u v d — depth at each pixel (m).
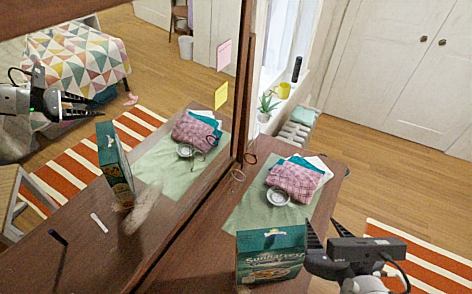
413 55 2.047
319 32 1.945
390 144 2.481
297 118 1.756
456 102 2.101
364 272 0.407
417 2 1.831
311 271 0.454
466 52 1.865
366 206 1.967
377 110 2.495
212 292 0.784
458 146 2.294
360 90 2.452
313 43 1.905
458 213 1.934
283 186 1.021
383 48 2.127
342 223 1.860
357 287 0.381
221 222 0.956
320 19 1.804
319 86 2.645
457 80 2.002
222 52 0.601
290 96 1.707
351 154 2.374
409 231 1.822
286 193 1.034
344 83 2.494
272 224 0.952
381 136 2.565
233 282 0.806
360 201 2.000
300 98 2.322
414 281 1.573
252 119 1.247
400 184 2.127
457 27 1.804
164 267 0.801
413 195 2.049
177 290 0.787
